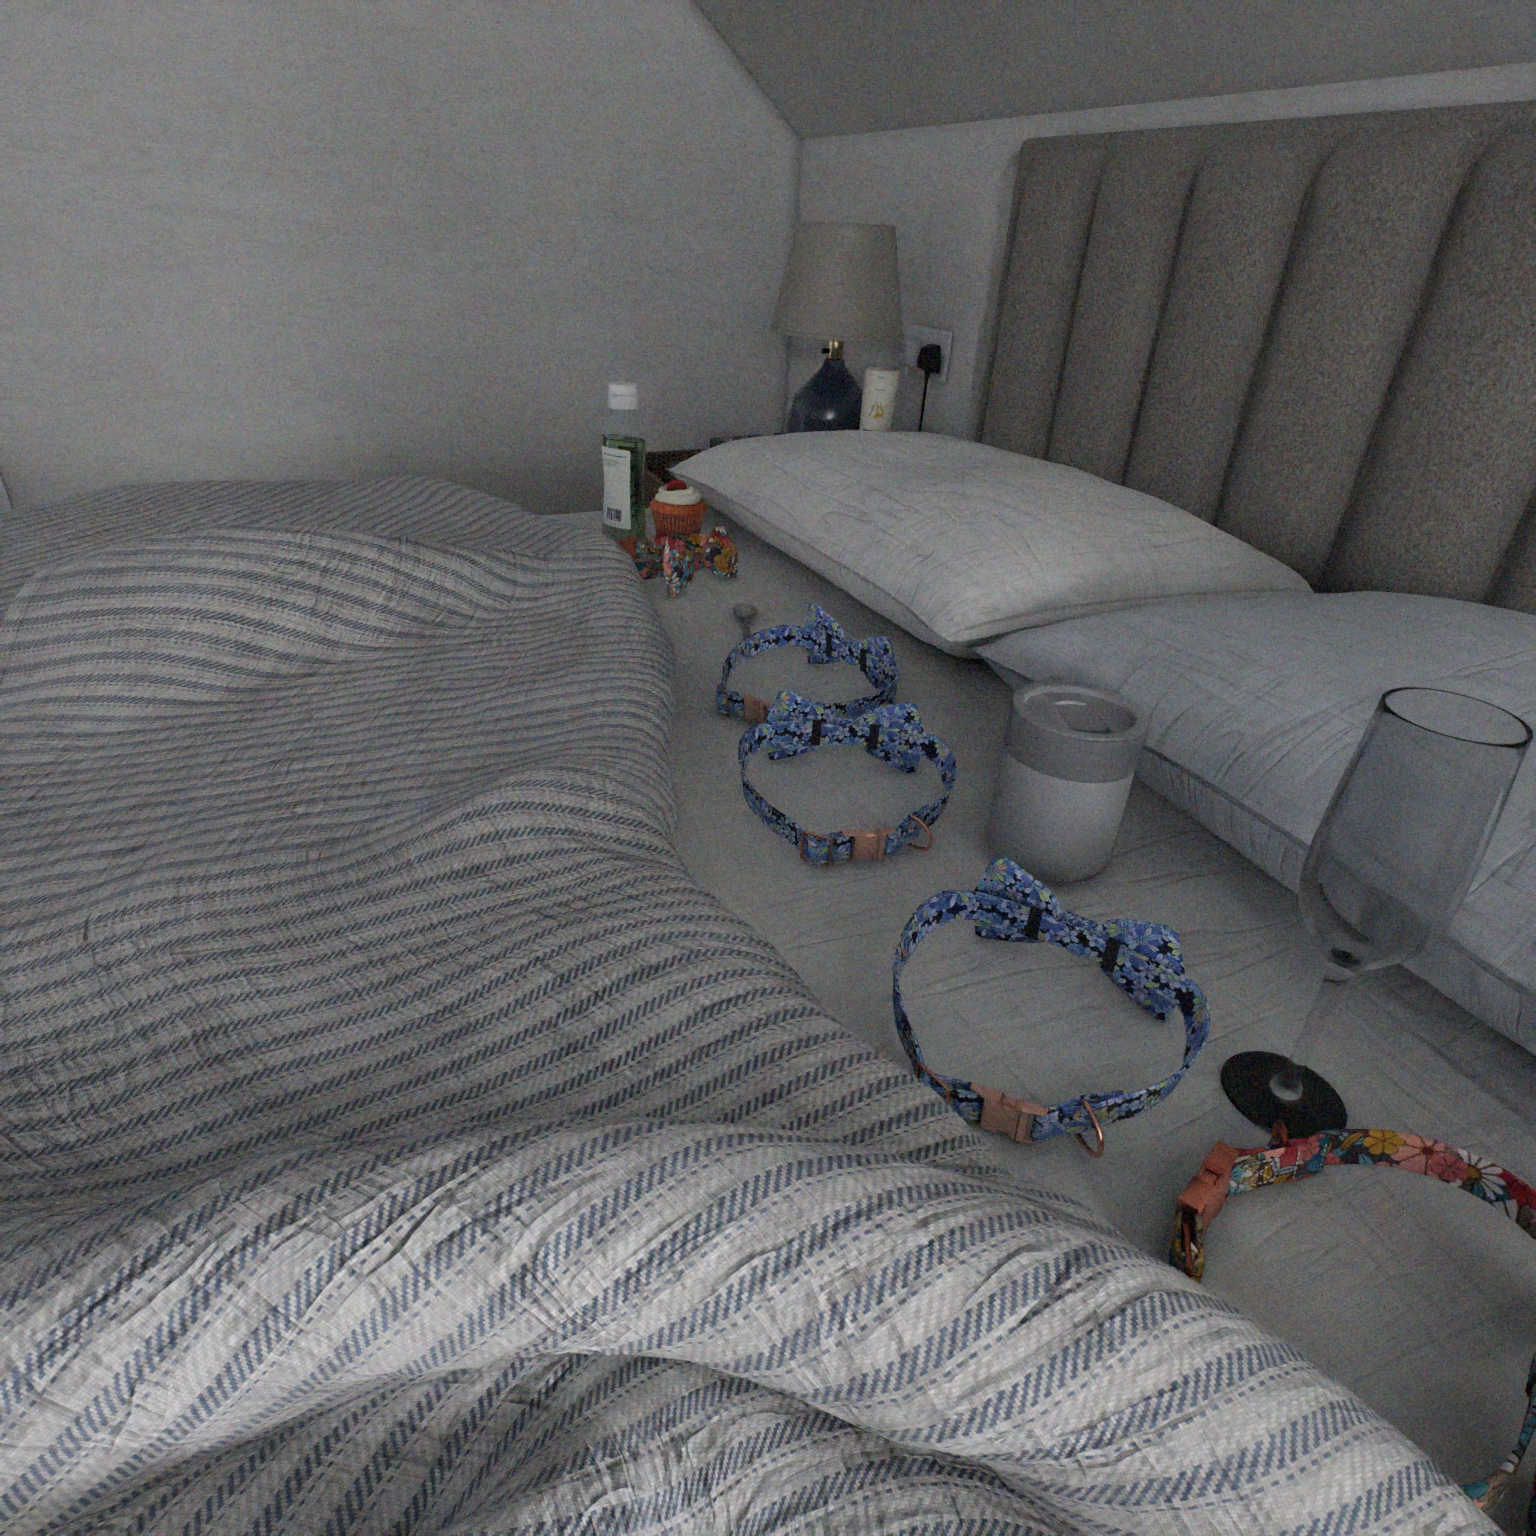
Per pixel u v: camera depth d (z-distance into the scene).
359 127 1.799
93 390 1.829
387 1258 0.250
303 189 1.810
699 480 1.306
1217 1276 0.401
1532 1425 0.318
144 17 1.620
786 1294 0.250
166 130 1.697
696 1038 0.400
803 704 0.735
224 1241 0.253
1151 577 0.916
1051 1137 0.450
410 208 1.889
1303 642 0.646
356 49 1.745
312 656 0.694
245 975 0.435
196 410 1.908
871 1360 0.246
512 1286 0.250
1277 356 1.058
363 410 2.022
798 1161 0.276
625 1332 0.254
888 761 0.758
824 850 0.634
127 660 0.632
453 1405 0.282
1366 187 0.942
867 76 1.692
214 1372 0.243
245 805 0.552
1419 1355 0.377
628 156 1.993
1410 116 0.920
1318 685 0.597
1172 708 0.637
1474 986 0.474
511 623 0.816
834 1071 0.389
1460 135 0.879
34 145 1.640
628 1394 0.284
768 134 2.077
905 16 1.469
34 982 0.424
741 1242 0.254
